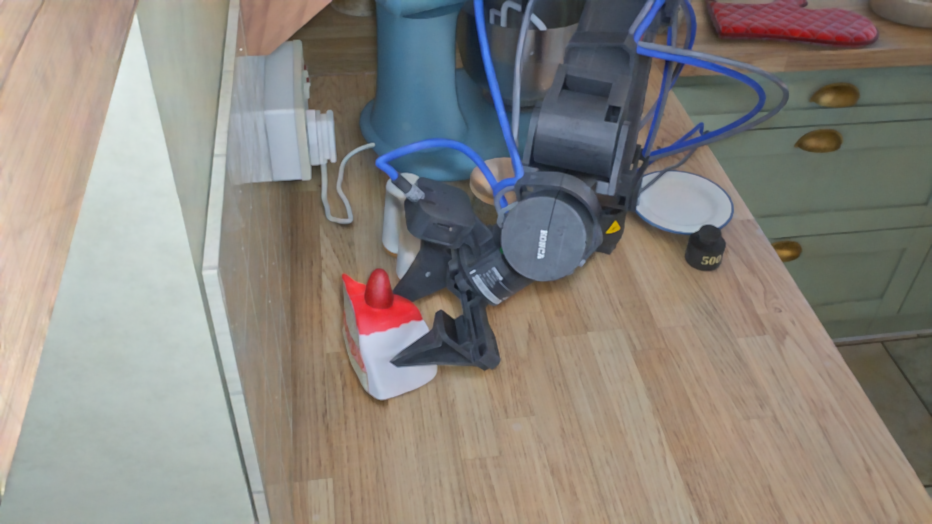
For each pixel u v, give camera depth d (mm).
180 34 453
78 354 467
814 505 833
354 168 1219
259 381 610
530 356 966
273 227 850
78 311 447
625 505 827
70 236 178
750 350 983
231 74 599
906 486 852
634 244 1116
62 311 445
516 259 630
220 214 485
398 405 908
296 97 857
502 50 1163
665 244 1118
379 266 1068
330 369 941
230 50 625
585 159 663
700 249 1064
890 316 2233
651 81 1429
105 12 220
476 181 1004
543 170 675
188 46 477
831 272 1997
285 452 777
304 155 877
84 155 192
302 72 898
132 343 468
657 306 1032
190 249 434
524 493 833
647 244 1117
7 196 145
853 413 919
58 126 175
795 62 1539
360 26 1539
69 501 549
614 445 879
